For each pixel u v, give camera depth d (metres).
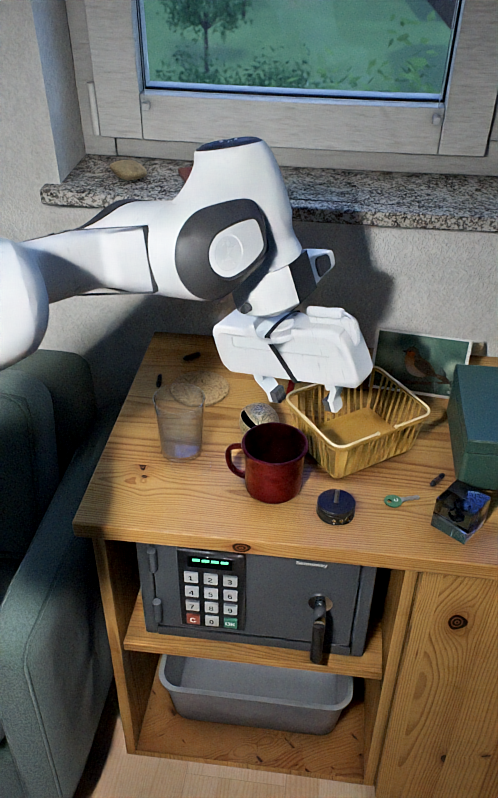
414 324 1.301
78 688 1.228
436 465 1.090
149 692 1.505
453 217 1.145
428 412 1.054
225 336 0.904
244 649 1.234
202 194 0.716
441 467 1.087
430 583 1.014
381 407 1.198
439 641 1.086
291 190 1.216
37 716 1.091
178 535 0.982
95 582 1.279
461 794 1.330
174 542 0.991
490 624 1.049
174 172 1.271
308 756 1.417
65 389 1.277
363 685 1.532
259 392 1.226
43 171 1.216
